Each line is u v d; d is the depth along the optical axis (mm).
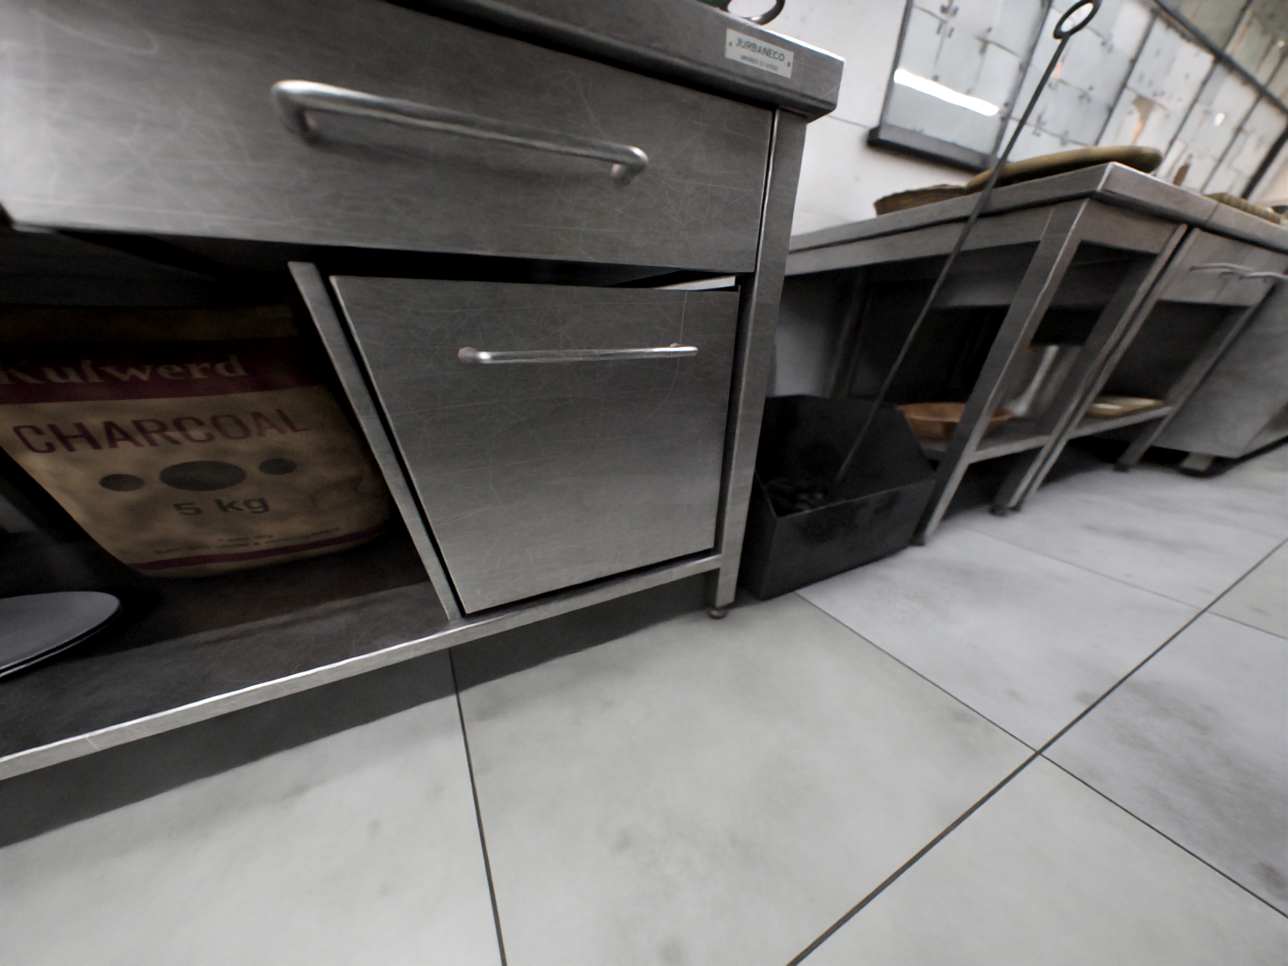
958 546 978
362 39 232
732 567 669
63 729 366
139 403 440
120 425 448
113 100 208
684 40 284
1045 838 420
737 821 435
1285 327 1158
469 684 603
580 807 448
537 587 521
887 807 447
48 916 366
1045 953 343
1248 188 2230
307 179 250
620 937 353
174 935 354
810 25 911
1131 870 395
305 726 540
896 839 419
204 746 515
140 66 206
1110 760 495
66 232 243
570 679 611
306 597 546
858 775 479
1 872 396
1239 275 986
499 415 388
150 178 225
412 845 416
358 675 619
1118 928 357
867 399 1474
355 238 273
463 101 262
